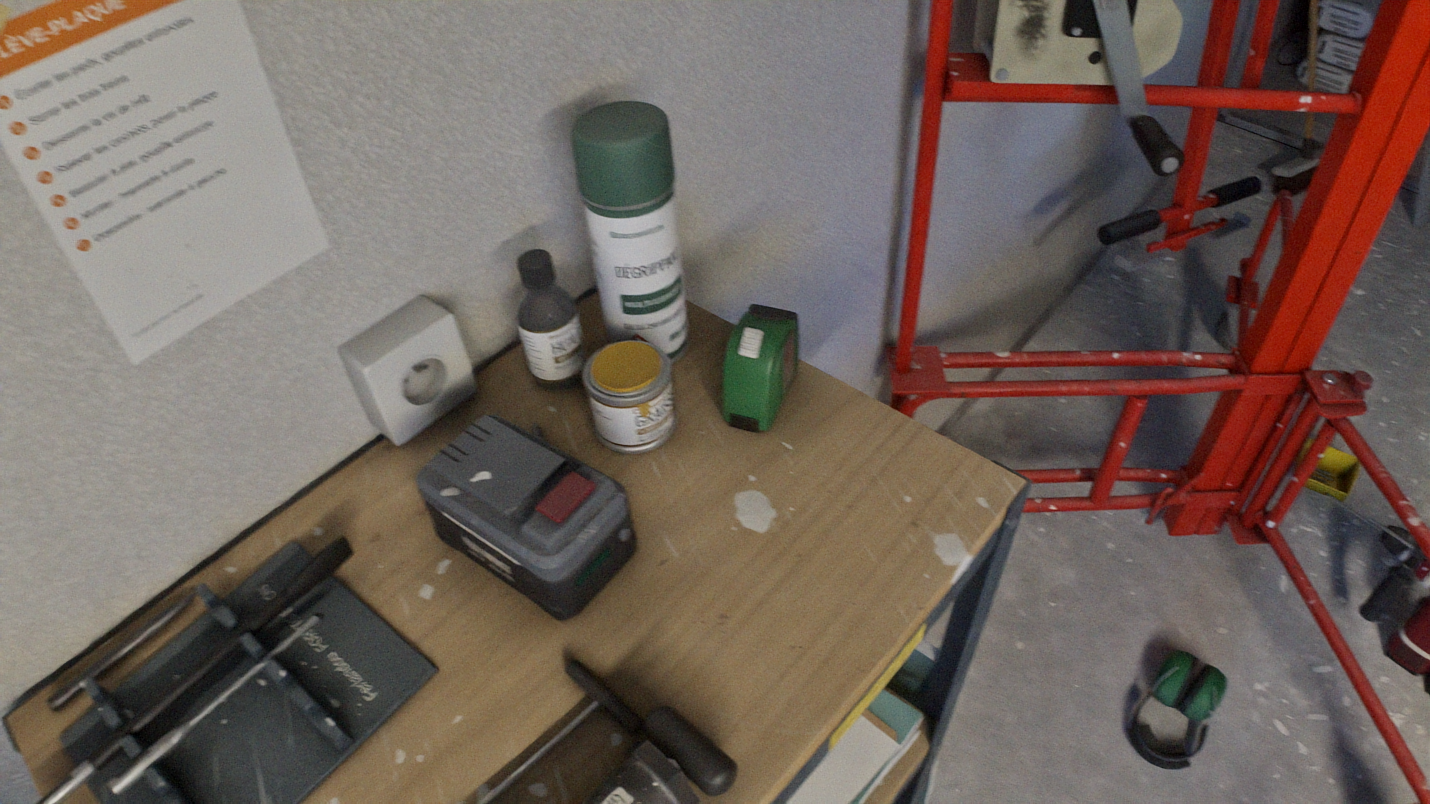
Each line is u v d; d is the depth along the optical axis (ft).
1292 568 4.335
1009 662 4.814
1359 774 4.116
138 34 1.379
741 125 2.805
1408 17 2.786
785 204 3.212
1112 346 6.585
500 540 1.701
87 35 1.315
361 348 2.017
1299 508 5.375
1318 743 4.266
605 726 1.618
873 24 3.106
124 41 1.367
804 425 2.130
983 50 3.199
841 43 3.011
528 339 2.143
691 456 2.083
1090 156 5.858
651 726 1.511
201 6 1.440
